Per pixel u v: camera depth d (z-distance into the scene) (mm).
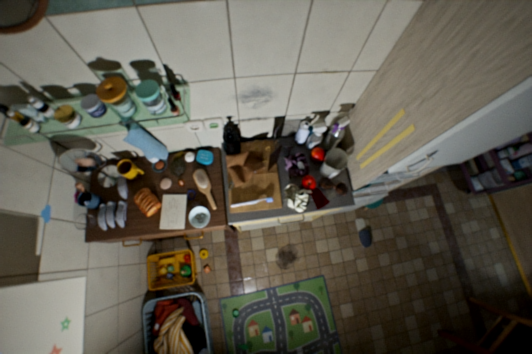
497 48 377
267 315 1580
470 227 1902
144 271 1452
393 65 667
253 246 1743
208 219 991
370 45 641
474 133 517
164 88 686
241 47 591
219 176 1077
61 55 508
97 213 979
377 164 833
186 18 486
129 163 1019
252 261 1705
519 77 350
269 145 1098
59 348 547
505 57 366
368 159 890
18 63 502
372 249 1788
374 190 1283
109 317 1020
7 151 641
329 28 570
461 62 450
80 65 546
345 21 554
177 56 582
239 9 488
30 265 671
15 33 425
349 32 589
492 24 378
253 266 1694
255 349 1500
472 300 1639
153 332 1275
